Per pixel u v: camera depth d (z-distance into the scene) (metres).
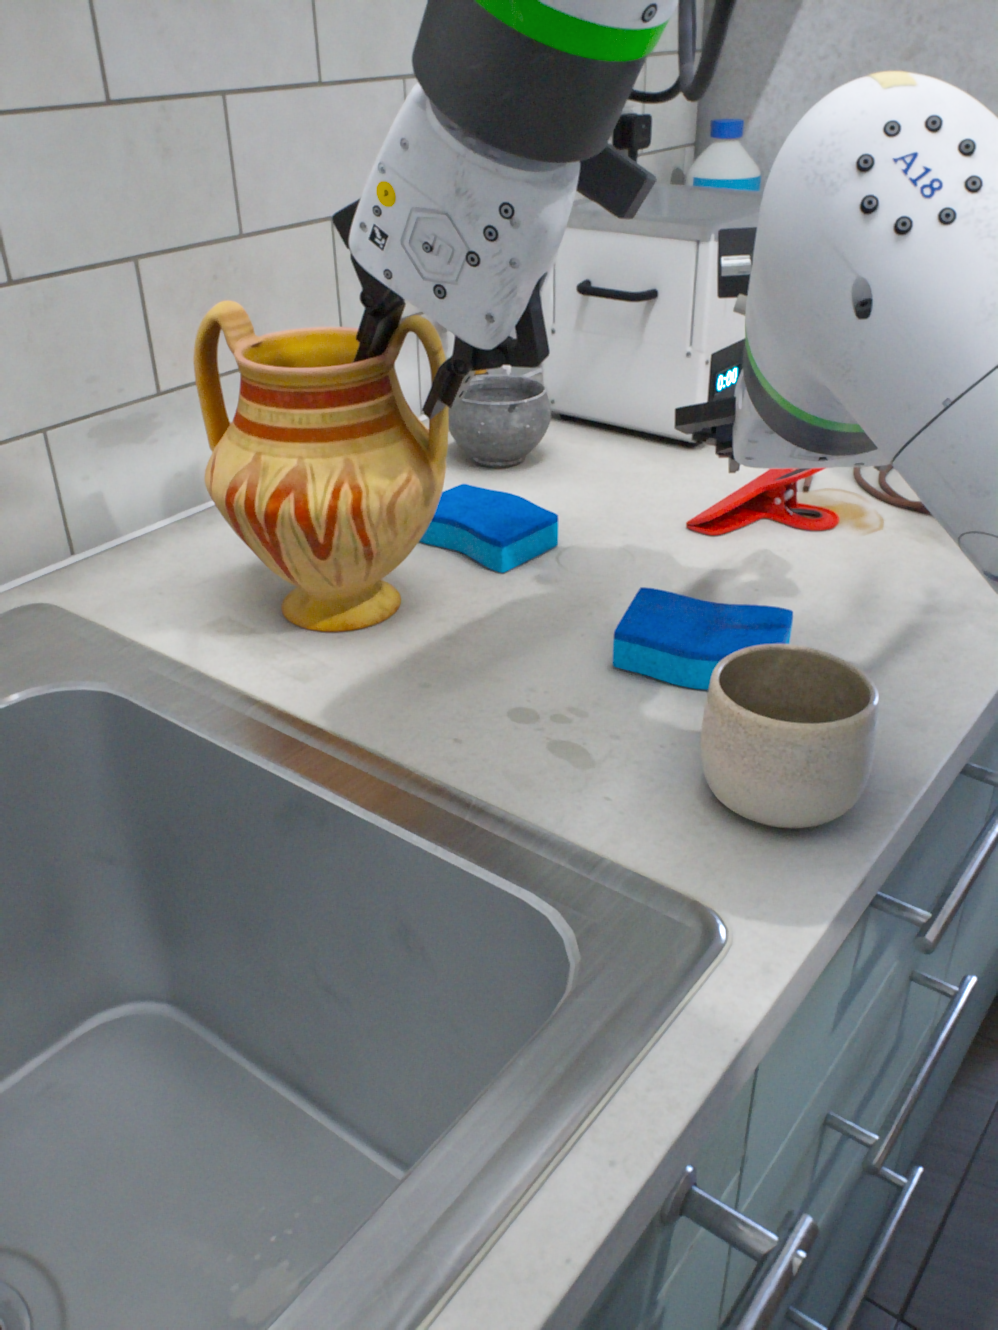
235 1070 0.747
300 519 0.663
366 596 0.757
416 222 0.571
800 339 0.440
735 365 1.026
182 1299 0.615
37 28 0.707
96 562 0.843
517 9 0.455
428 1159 0.402
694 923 0.500
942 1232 1.326
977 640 0.720
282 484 0.661
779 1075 0.605
